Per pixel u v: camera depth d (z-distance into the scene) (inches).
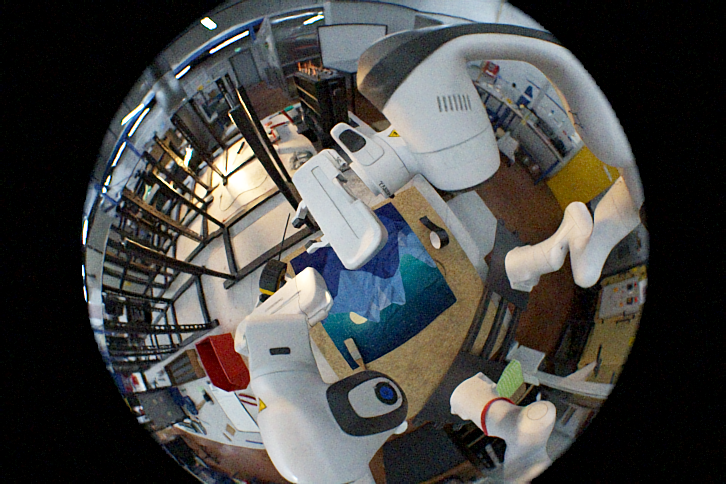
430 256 21.06
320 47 47.88
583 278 5.51
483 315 17.52
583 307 42.28
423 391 15.79
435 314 18.90
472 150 3.92
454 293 19.69
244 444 9.74
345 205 8.80
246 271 20.37
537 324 45.71
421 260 20.91
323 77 14.12
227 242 21.69
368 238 8.20
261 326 4.56
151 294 17.43
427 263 20.79
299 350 5.33
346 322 18.75
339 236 8.81
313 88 16.68
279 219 23.55
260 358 4.51
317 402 4.08
